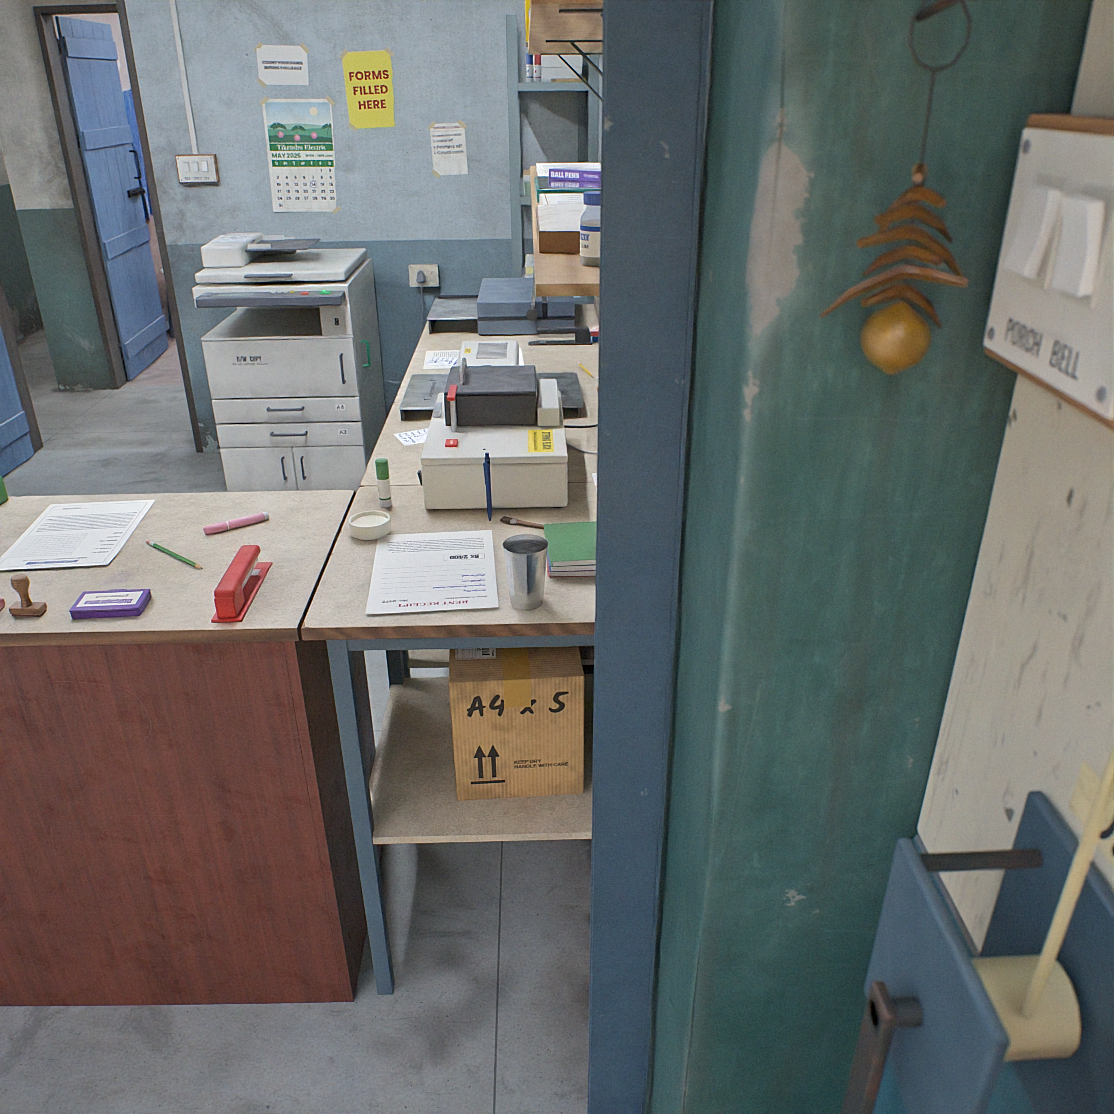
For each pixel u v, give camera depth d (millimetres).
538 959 1944
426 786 1803
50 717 1519
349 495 1907
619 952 954
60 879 1682
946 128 463
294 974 1811
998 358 476
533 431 1905
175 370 5992
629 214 630
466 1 3797
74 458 4586
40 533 1753
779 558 568
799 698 617
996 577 544
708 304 626
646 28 579
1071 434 463
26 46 4782
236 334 3716
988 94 456
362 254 3980
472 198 4147
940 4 410
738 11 522
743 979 742
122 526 1778
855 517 558
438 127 4010
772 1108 823
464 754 1716
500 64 3907
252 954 1783
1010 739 530
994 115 461
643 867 901
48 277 5318
